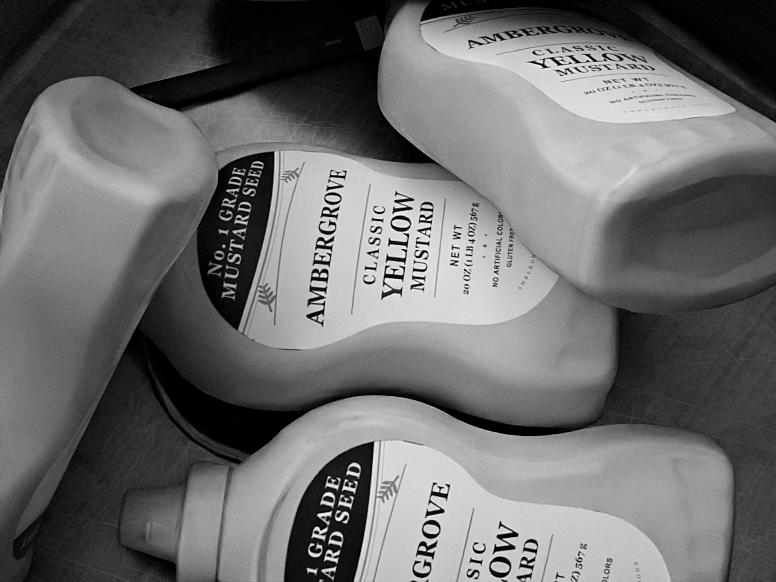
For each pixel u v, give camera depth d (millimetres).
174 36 625
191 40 625
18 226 453
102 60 620
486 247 551
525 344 538
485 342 538
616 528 521
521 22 549
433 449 523
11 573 511
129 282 458
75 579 567
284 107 621
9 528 485
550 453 530
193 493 527
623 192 463
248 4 631
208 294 537
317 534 518
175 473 579
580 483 522
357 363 540
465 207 560
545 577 521
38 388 473
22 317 462
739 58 635
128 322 477
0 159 606
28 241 450
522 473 523
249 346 534
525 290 544
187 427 583
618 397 599
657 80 518
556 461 526
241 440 583
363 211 556
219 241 545
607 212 464
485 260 548
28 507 489
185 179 468
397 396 562
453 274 546
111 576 568
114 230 449
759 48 623
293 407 551
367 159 575
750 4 606
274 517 517
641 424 552
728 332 610
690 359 606
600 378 539
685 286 492
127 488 577
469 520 520
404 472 522
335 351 536
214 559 525
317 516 518
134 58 621
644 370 603
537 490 522
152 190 452
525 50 530
